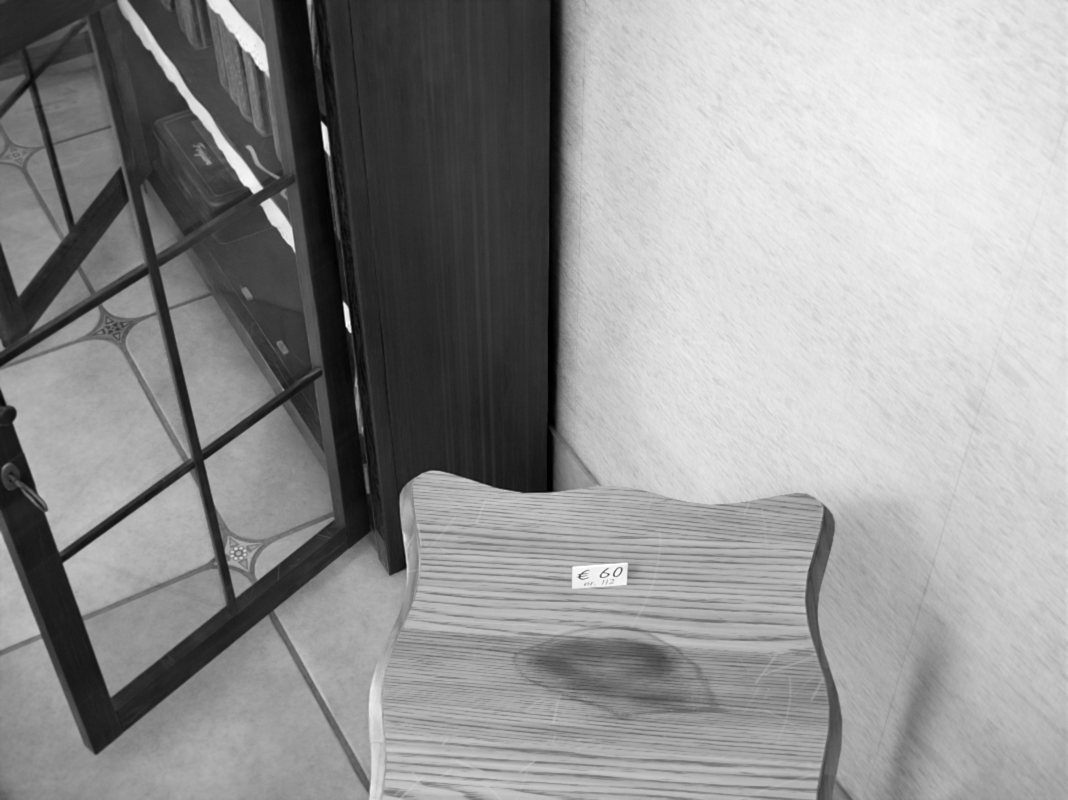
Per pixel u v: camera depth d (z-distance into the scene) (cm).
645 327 149.2
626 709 89.8
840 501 128.2
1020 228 96.2
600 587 96.0
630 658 92.2
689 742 88.2
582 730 88.8
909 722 131.5
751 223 124.6
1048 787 116.2
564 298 164.2
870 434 120.3
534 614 94.5
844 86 106.9
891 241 108.7
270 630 174.2
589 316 160.1
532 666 91.9
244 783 160.6
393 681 91.1
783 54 112.0
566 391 173.4
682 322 141.9
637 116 135.1
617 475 169.1
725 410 140.6
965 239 101.4
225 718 166.2
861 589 130.5
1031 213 94.8
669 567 97.1
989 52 92.9
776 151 117.5
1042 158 92.2
